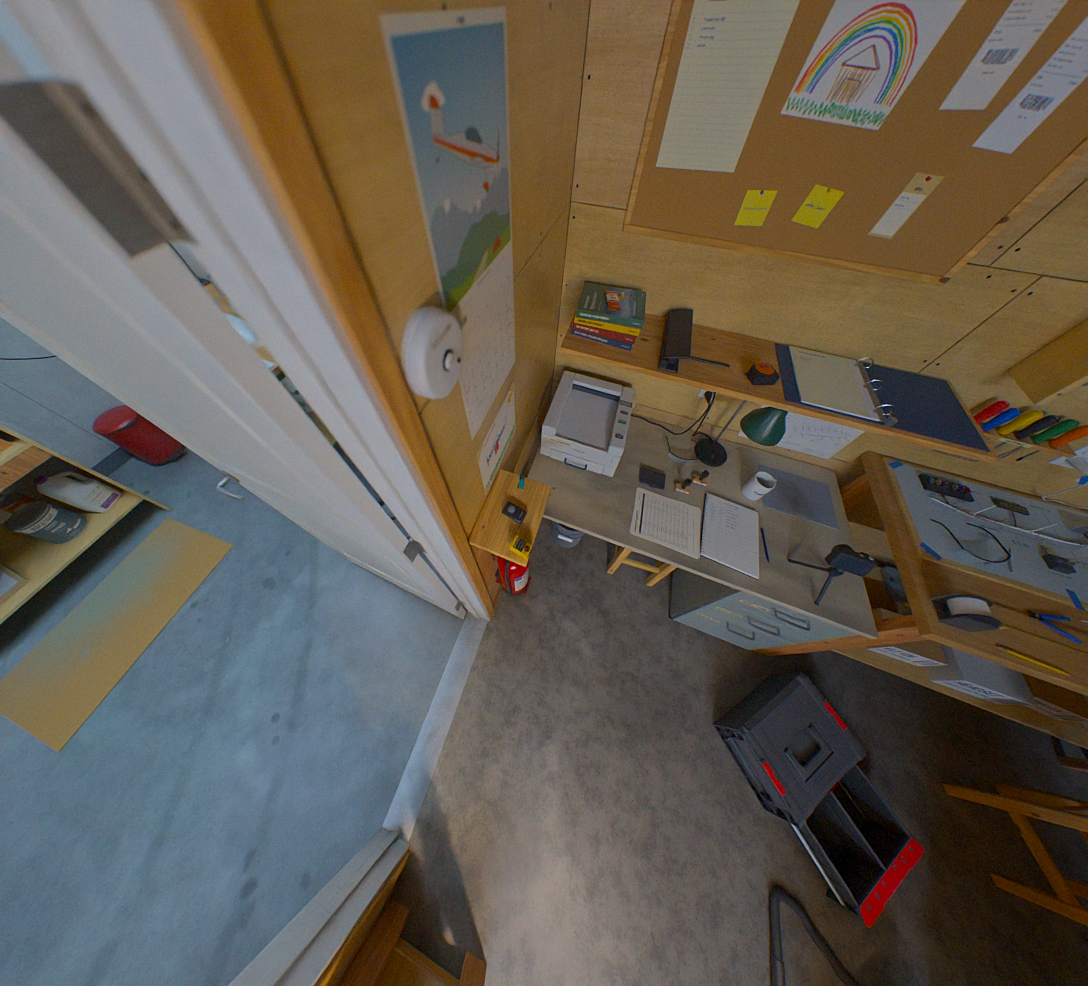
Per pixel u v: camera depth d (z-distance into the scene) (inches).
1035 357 34.16
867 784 49.02
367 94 10.64
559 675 62.25
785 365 39.87
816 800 46.57
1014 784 54.35
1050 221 27.73
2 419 68.60
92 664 62.12
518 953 44.05
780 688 55.19
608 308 39.70
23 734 56.28
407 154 12.95
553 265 40.02
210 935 44.55
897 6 22.97
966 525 42.09
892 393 37.24
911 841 45.30
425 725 57.57
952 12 22.42
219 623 66.59
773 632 48.76
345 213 11.02
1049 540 41.05
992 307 33.02
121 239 9.80
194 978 42.59
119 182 9.46
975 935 45.42
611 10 27.92
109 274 10.87
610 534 47.52
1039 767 55.61
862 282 35.28
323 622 66.96
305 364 13.47
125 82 7.31
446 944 44.39
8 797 51.87
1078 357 31.00
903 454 48.19
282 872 47.83
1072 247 28.34
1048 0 21.01
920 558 40.00
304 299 10.83
